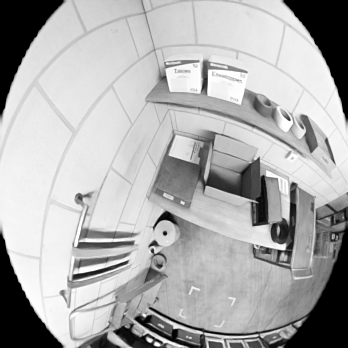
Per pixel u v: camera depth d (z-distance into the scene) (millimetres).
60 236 216
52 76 97
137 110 522
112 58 267
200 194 797
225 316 832
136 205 745
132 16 214
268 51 195
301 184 576
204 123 815
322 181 303
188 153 939
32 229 98
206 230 1454
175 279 1260
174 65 364
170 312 1036
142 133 621
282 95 298
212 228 691
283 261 596
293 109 292
